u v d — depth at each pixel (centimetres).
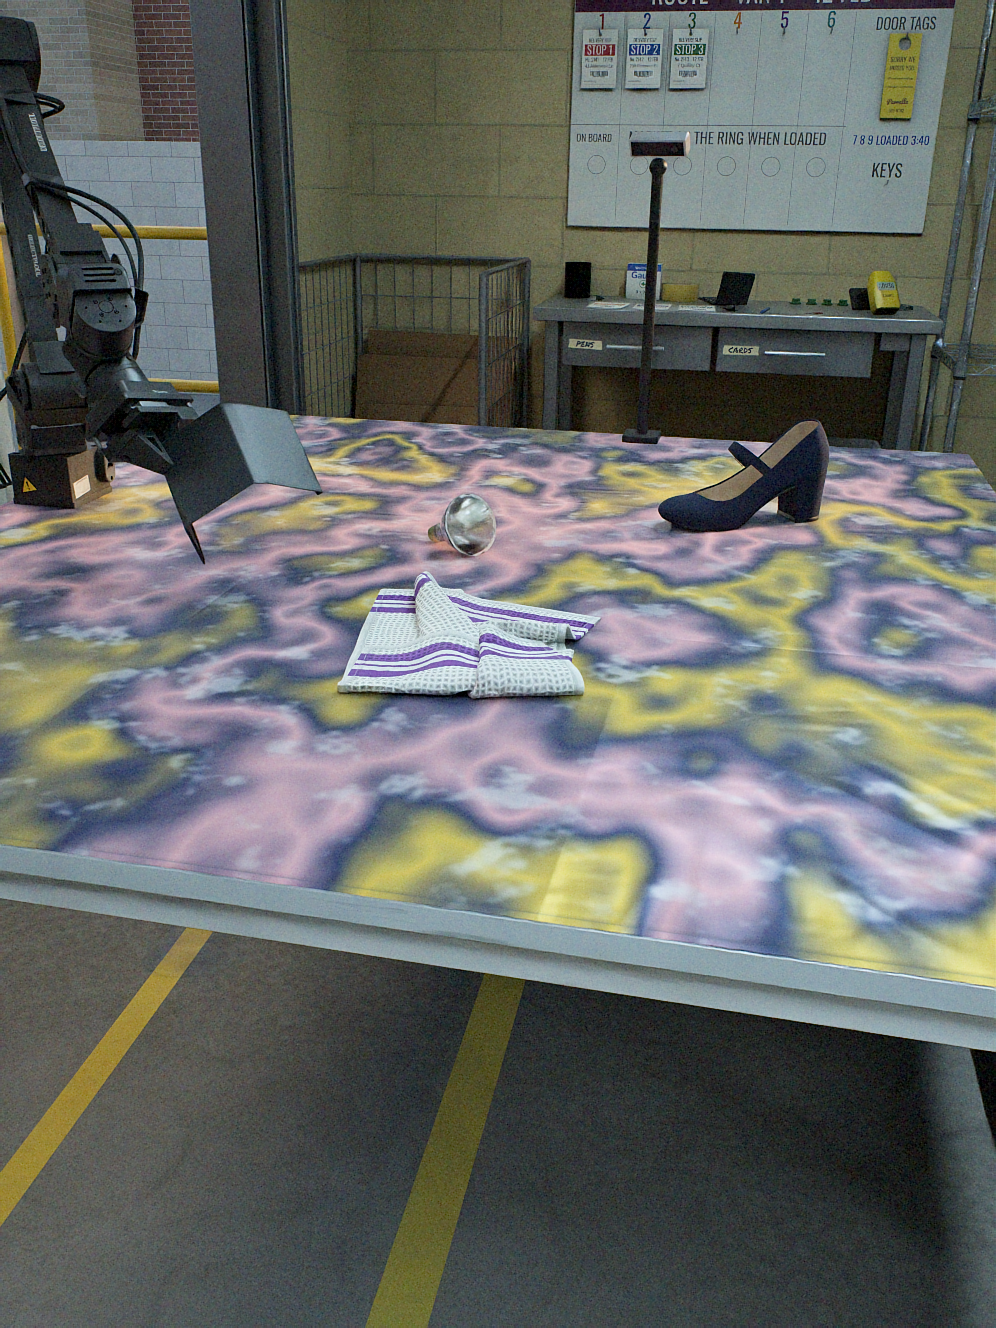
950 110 326.7
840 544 142.0
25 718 93.4
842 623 116.3
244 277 302.8
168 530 143.6
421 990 190.8
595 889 71.9
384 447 189.9
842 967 65.3
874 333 316.5
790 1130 163.7
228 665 104.1
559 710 96.2
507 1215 149.5
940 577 130.5
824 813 81.0
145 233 387.6
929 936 67.8
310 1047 177.9
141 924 206.6
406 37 347.0
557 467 178.3
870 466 181.9
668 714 95.8
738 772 86.5
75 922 206.9
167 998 188.1
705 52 330.3
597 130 344.6
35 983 191.1
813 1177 156.0
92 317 113.0
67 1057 175.2
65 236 122.1
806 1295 139.3
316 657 106.1
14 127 130.1
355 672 101.6
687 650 109.0
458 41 344.6
